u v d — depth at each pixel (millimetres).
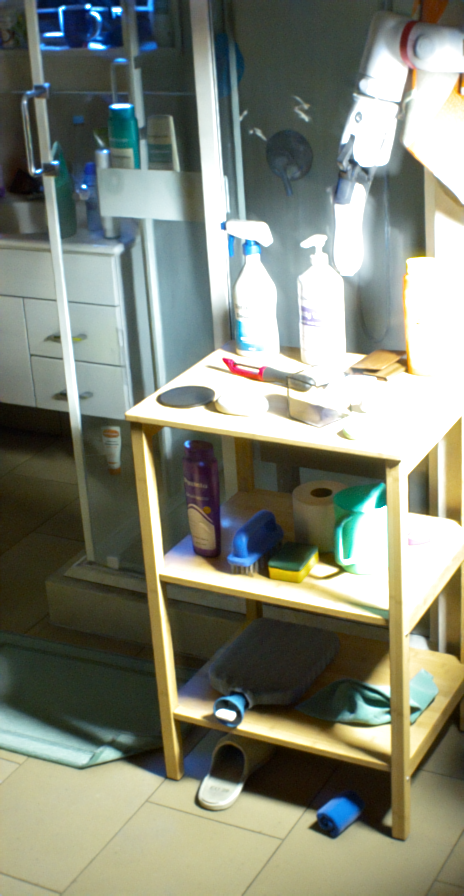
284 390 2543
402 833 2574
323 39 3572
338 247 2293
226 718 2642
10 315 3779
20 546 3795
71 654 3256
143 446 2506
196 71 2717
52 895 2499
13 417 4556
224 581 2564
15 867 2575
